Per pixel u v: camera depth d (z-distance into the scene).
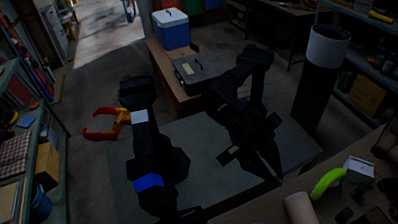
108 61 3.043
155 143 0.788
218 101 0.439
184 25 1.992
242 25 3.337
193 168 0.900
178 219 0.499
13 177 1.060
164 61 1.969
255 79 0.779
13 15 2.240
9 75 1.187
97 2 6.003
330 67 1.177
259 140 0.395
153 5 3.094
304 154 0.894
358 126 1.803
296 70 2.497
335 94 2.142
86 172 1.714
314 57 1.201
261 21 2.644
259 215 0.621
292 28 2.683
